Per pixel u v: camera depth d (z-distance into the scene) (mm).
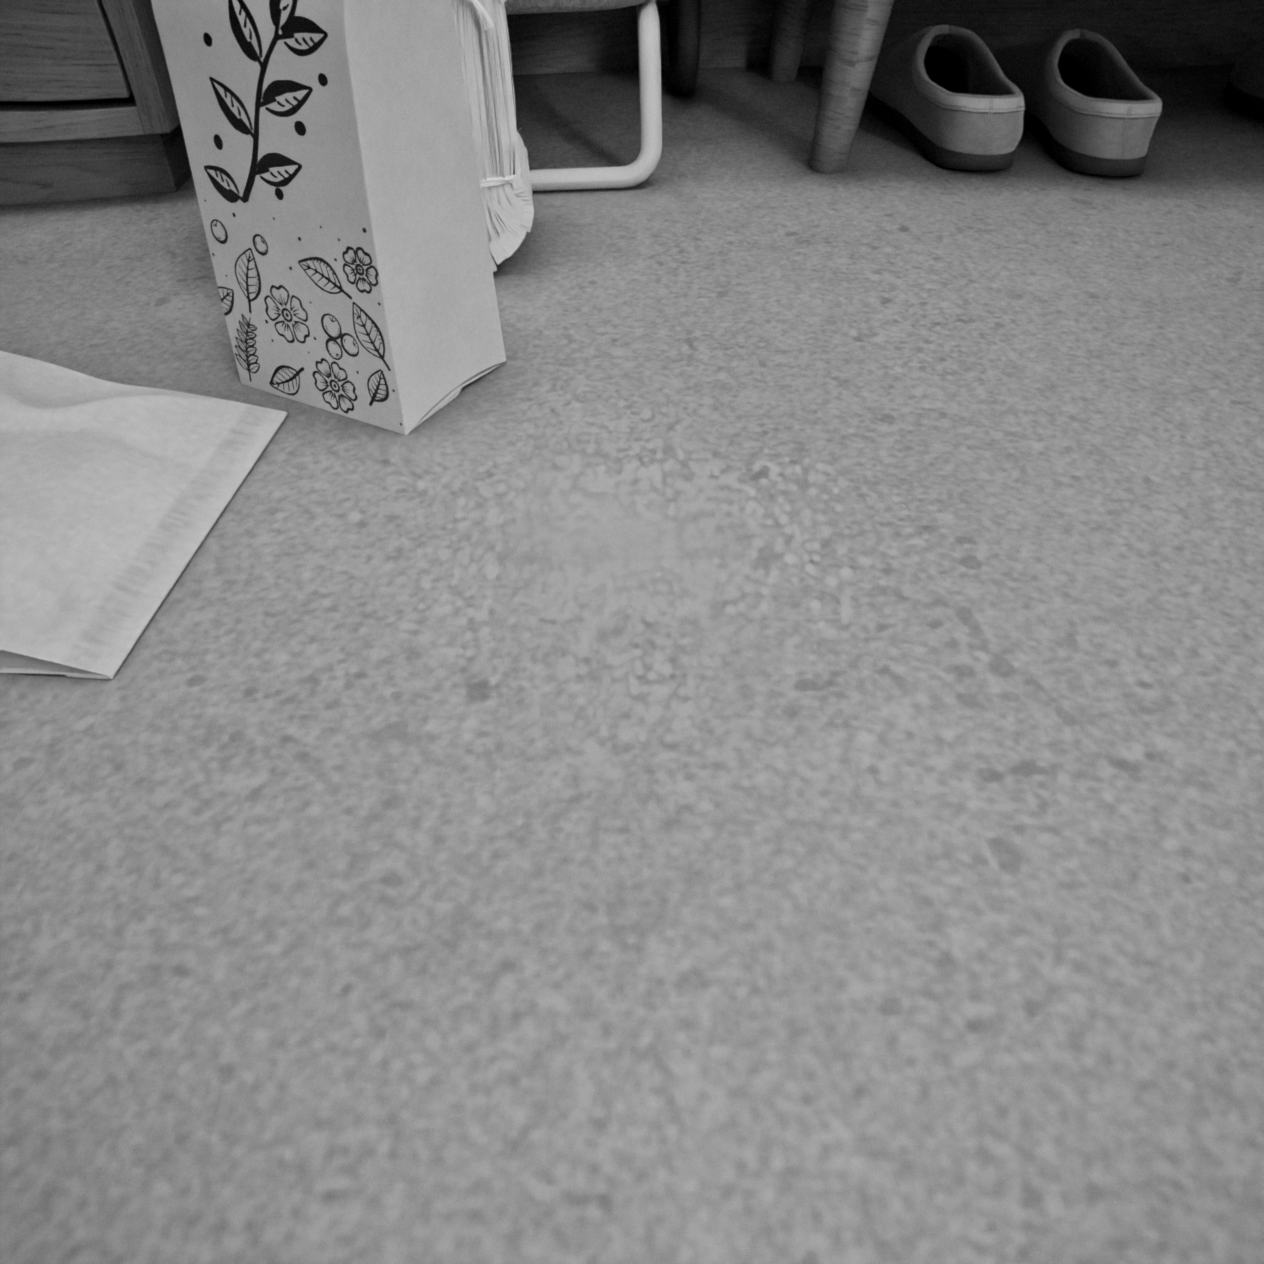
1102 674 348
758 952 274
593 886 291
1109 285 573
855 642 362
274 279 455
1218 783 312
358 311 441
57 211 715
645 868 295
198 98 416
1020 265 594
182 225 678
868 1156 235
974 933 277
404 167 414
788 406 482
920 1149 236
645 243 627
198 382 514
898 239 624
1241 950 270
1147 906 281
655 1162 236
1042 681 346
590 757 325
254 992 270
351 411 481
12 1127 243
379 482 444
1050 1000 262
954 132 696
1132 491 425
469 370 496
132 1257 221
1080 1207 225
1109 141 686
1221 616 367
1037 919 280
